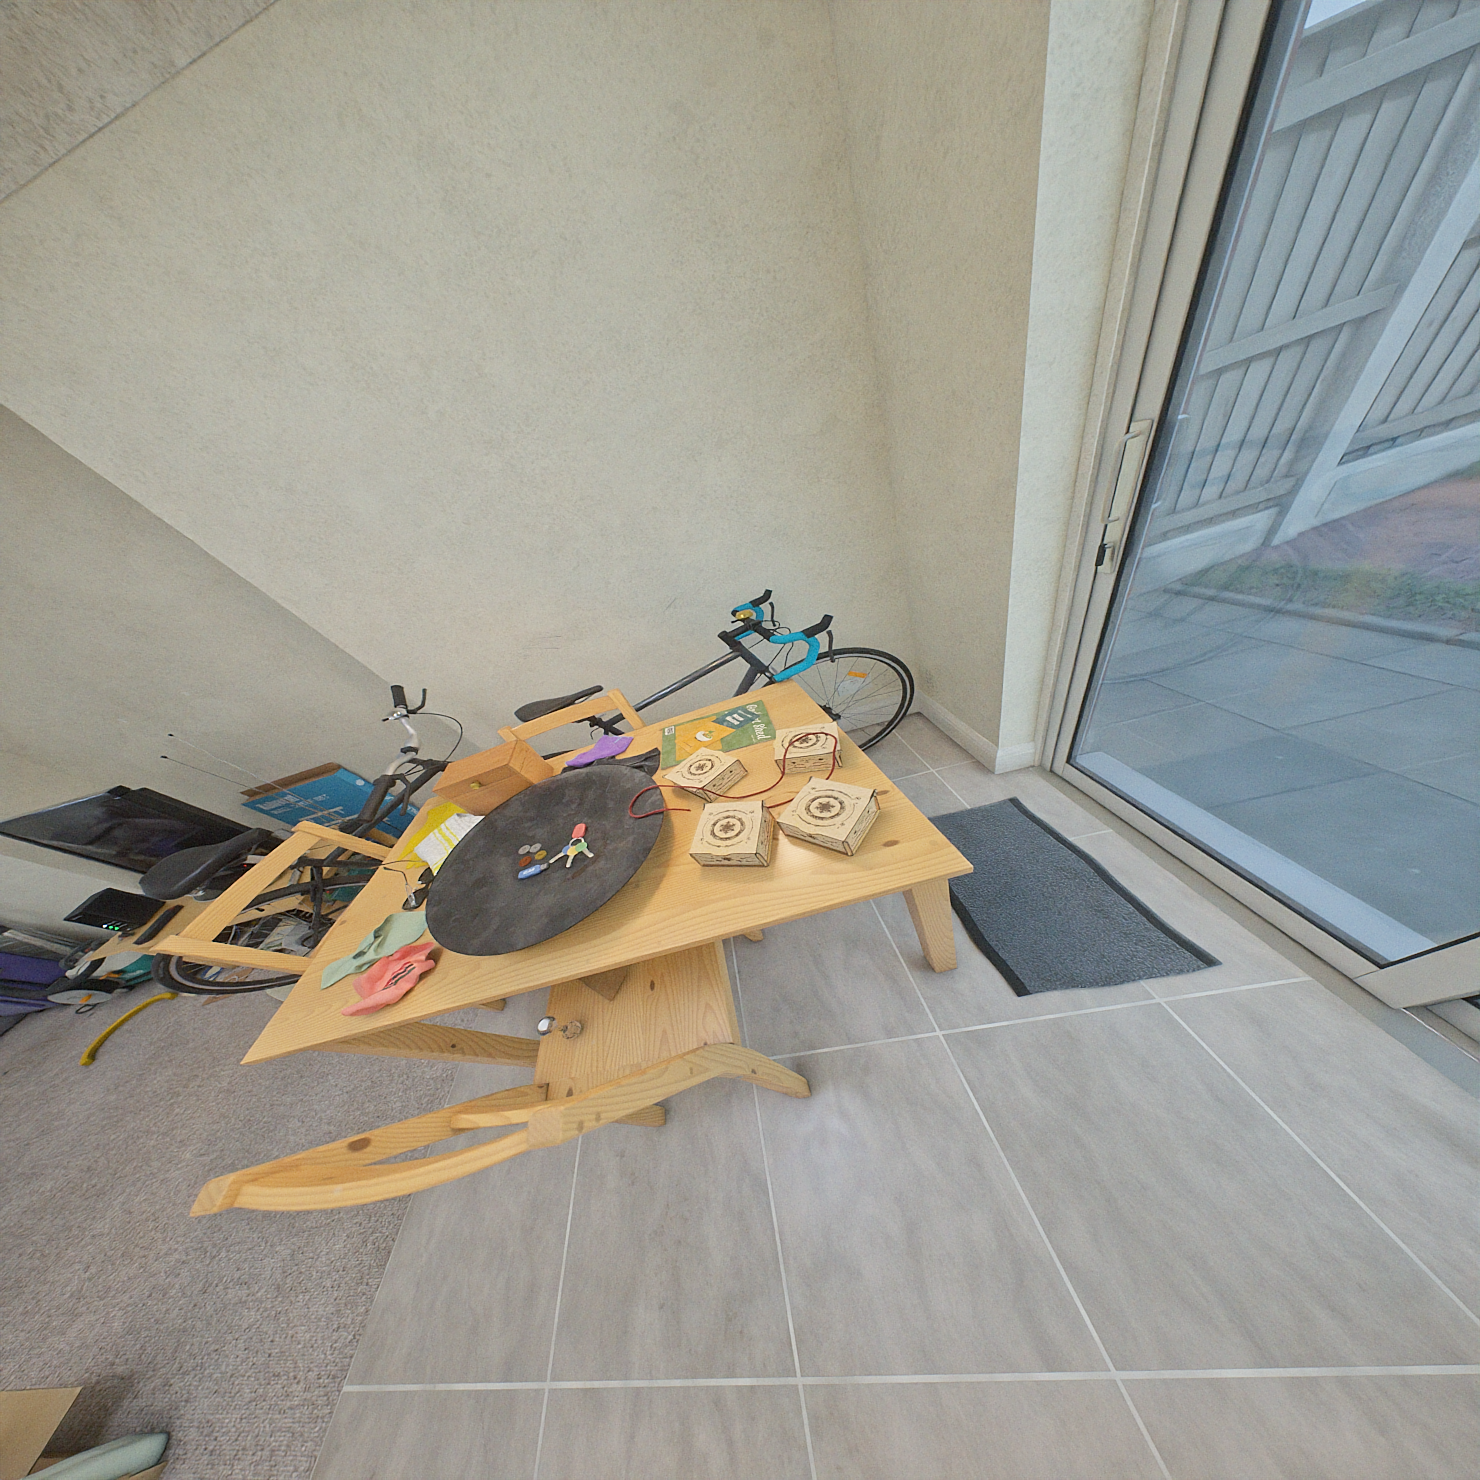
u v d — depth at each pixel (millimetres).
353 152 721
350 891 1557
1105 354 629
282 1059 1397
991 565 942
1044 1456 517
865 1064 888
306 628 1542
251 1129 1224
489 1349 732
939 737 1652
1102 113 483
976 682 1266
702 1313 690
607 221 799
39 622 1443
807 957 1113
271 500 1076
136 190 730
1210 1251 592
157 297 818
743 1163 823
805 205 806
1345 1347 513
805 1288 678
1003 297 625
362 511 1111
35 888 1897
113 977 1929
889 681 1710
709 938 561
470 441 1023
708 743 964
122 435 960
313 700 1774
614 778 879
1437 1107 627
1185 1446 497
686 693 1663
